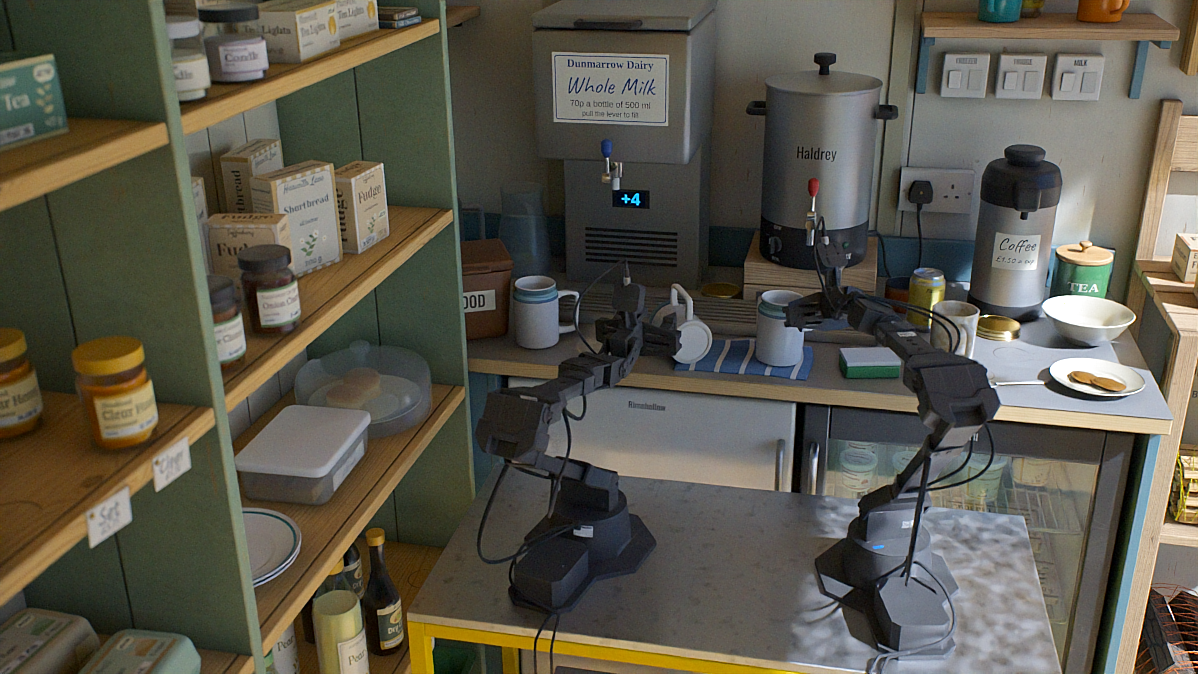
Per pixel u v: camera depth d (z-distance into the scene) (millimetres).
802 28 2355
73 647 1344
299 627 2031
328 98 1949
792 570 1816
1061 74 2244
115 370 1145
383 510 2257
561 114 2154
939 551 1860
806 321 1879
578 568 1759
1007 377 2015
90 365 1137
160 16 1123
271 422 1826
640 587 1779
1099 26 2055
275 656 1794
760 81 2415
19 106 1050
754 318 2230
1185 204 2315
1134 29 2022
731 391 2029
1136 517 1966
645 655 1664
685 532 1920
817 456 2038
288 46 1456
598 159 2172
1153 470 1928
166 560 1380
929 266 2460
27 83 1056
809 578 1795
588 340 2189
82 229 1225
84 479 1131
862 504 1726
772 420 2072
